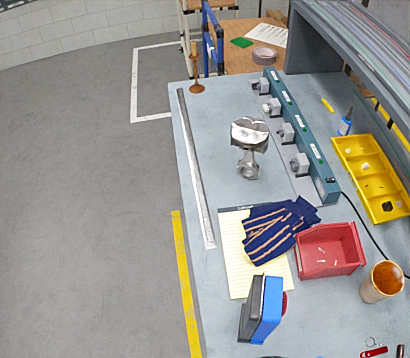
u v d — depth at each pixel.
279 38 1.476
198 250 0.699
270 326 0.415
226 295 0.632
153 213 1.817
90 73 2.820
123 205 1.857
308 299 0.615
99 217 1.808
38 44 2.998
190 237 0.720
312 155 0.782
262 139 0.667
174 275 1.577
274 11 2.810
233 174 0.831
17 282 1.536
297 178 0.803
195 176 0.830
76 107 2.489
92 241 1.708
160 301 1.490
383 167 0.823
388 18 1.133
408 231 0.696
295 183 0.793
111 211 1.833
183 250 1.665
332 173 0.743
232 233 0.716
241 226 0.727
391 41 0.714
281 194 0.786
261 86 1.009
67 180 1.994
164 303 1.483
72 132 2.292
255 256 0.650
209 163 0.857
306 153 0.806
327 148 0.879
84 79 2.760
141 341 1.361
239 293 0.627
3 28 2.710
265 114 0.961
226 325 0.591
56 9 2.741
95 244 1.696
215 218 0.750
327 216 0.739
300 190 0.779
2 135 2.340
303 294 0.623
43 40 2.979
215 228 0.733
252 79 1.083
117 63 2.897
